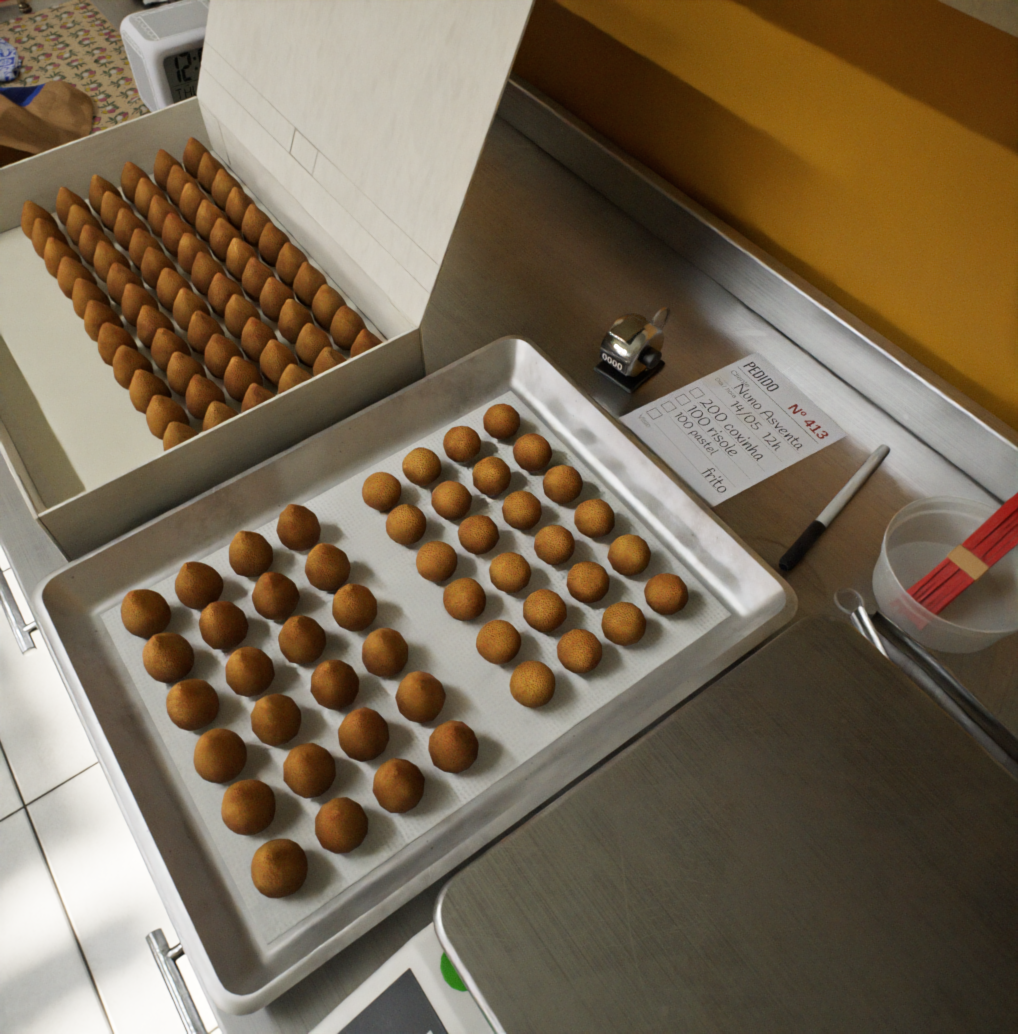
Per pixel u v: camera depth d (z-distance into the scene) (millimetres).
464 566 629
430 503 661
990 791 420
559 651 568
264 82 787
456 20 593
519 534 643
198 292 805
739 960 382
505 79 571
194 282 785
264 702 528
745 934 388
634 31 777
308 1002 478
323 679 544
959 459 664
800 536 627
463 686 576
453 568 608
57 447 704
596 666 567
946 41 556
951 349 665
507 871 406
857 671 457
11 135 877
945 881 398
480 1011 397
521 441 661
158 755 555
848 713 445
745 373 731
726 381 727
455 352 756
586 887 401
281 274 789
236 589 624
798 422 700
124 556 618
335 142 723
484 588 618
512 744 553
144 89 934
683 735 441
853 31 605
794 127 685
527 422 704
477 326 773
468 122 603
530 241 837
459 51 597
